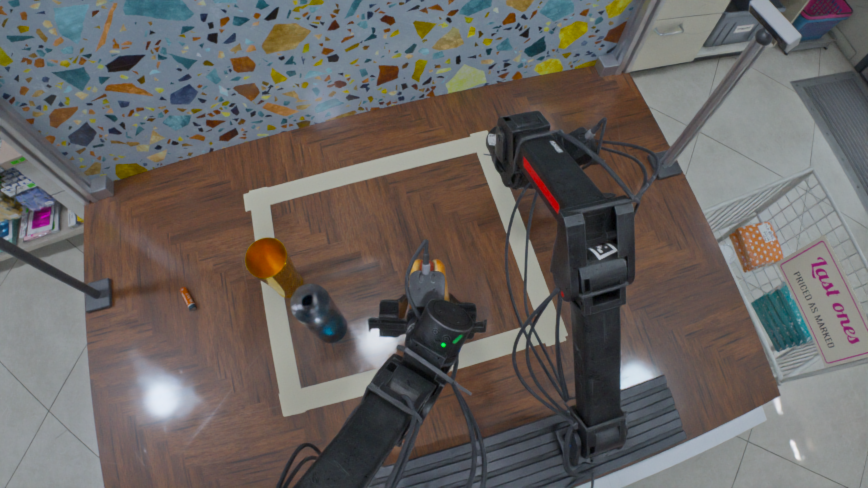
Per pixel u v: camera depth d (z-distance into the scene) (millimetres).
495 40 962
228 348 860
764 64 2315
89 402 1591
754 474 1576
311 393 837
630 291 925
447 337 576
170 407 813
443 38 917
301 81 909
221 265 917
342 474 422
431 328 579
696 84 2226
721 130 2131
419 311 668
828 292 768
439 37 911
